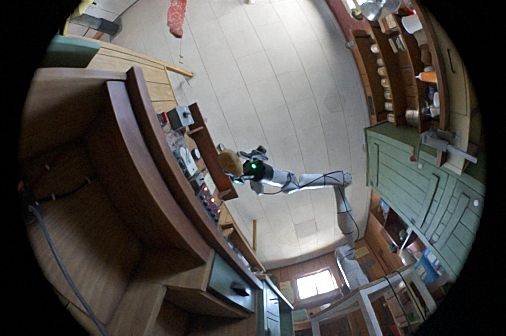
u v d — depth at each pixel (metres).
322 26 1.065
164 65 0.800
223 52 1.260
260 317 0.341
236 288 0.321
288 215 1.985
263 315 0.347
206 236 0.315
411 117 0.650
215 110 1.503
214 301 0.245
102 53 0.281
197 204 0.300
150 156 0.234
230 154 0.427
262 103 1.469
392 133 0.838
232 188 1.140
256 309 0.352
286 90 1.408
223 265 0.327
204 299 0.243
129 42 1.084
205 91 1.426
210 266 0.281
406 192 0.705
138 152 0.205
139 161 0.203
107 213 0.272
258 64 1.312
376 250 1.742
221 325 0.300
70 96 0.091
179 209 0.271
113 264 0.216
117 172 0.262
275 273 2.434
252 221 2.034
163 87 0.770
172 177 0.259
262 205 1.925
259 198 1.885
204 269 0.260
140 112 0.213
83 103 0.134
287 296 1.864
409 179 0.659
